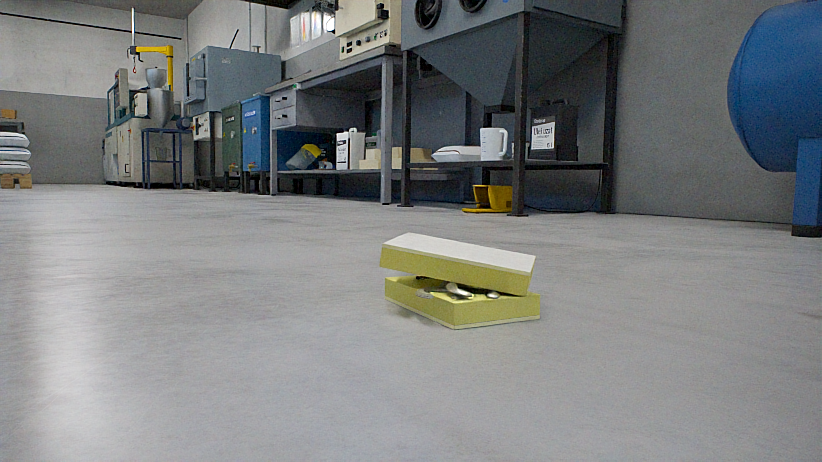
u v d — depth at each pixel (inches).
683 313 23.83
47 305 23.49
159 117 246.86
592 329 20.98
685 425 12.73
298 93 162.95
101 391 14.20
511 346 18.65
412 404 13.68
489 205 102.59
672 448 11.61
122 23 360.76
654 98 97.67
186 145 269.70
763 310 24.64
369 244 47.61
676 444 11.79
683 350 18.50
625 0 98.44
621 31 99.67
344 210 99.87
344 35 135.62
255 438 11.76
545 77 104.08
